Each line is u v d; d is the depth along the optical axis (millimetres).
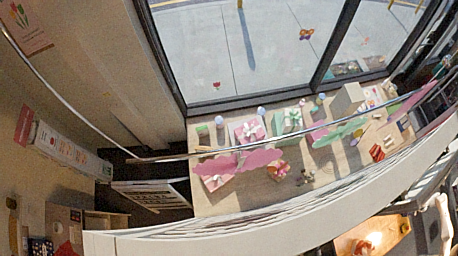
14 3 357
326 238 273
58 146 771
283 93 1967
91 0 604
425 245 1133
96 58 828
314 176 1523
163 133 1779
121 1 672
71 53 689
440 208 671
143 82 1123
